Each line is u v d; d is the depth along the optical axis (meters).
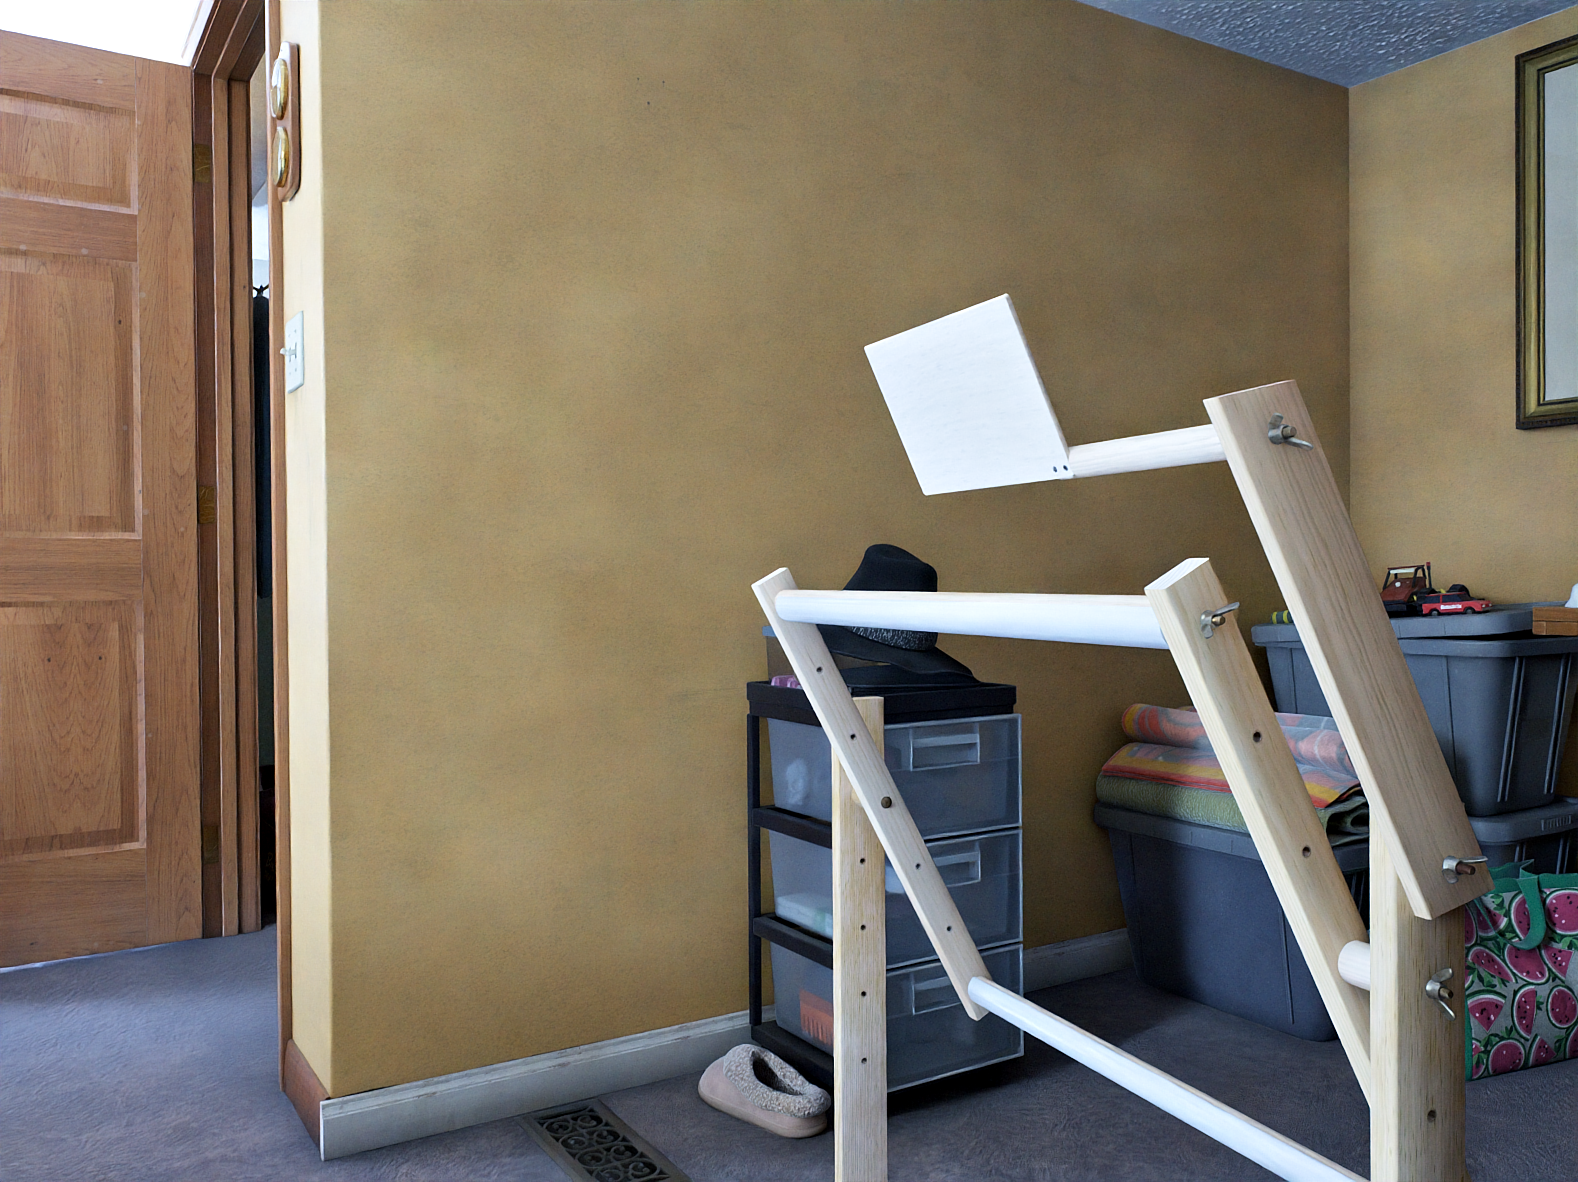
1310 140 3.069
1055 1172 1.798
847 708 1.398
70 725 2.813
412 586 1.932
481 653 1.990
